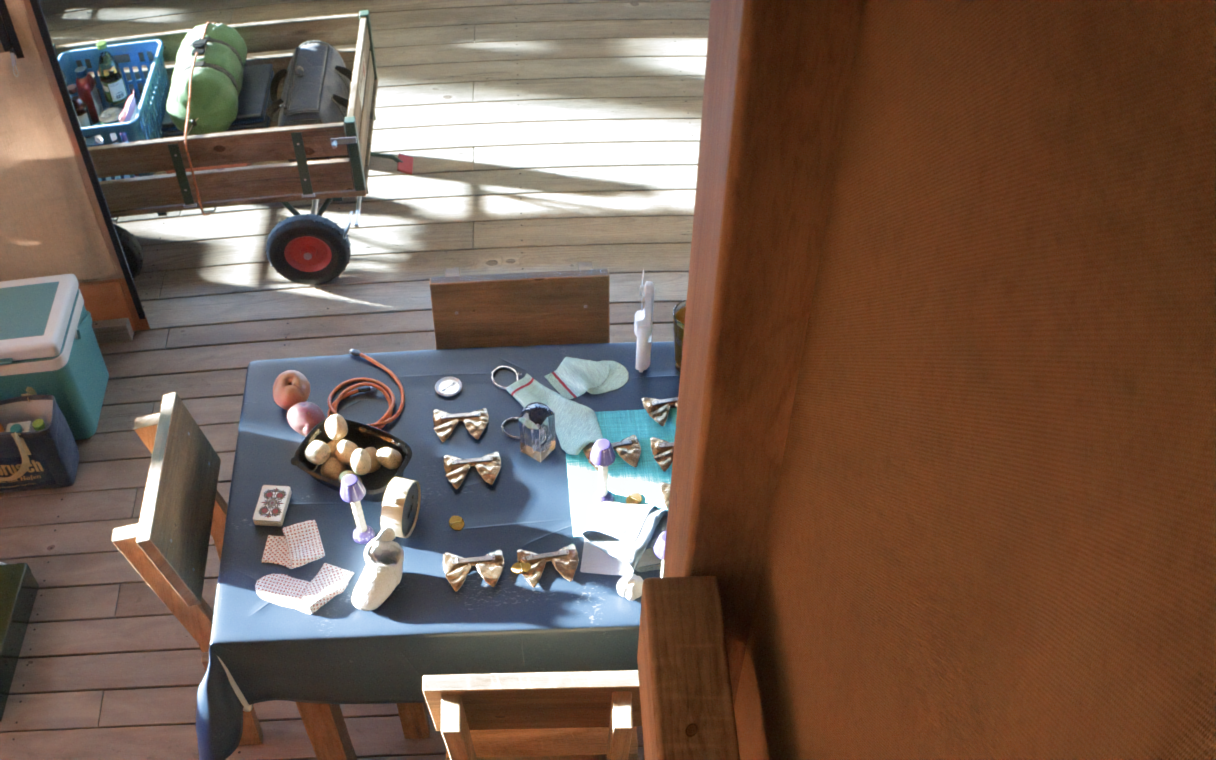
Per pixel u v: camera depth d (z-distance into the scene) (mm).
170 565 2398
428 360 2655
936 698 346
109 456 3557
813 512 477
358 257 3933
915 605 356
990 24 244
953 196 283
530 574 2383
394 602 2364
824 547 463
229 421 3607
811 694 503
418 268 3901
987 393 281
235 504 2478
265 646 2339
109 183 3498
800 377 476
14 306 3312
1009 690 287
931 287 308
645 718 602
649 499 2471
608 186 4087
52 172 3238
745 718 674
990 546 294
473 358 2656
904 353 339
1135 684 210
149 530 2332
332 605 2363
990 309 271
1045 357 248
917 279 320
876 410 374
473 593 2372
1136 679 209
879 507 380
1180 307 192
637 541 2387
